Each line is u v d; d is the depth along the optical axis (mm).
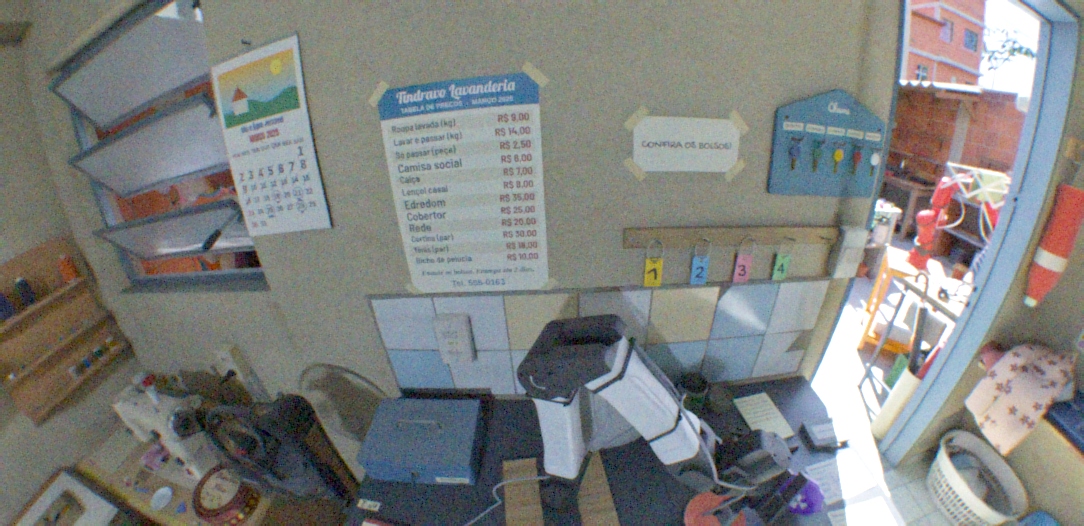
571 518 572
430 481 655
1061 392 509
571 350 396
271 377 912
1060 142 463
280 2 473
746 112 566
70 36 407
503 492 650
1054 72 421
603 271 721
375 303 763
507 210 662
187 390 1001
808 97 535
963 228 2874
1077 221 463
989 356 795
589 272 723
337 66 539
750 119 572
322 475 561
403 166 624
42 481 444
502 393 877
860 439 1426
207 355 894
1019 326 805
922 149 3496
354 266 726
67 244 661
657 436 412
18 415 422
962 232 2810
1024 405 604
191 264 1289
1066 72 380
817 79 522
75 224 673
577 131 598
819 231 647
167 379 987
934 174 3347
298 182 625
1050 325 693
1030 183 601
